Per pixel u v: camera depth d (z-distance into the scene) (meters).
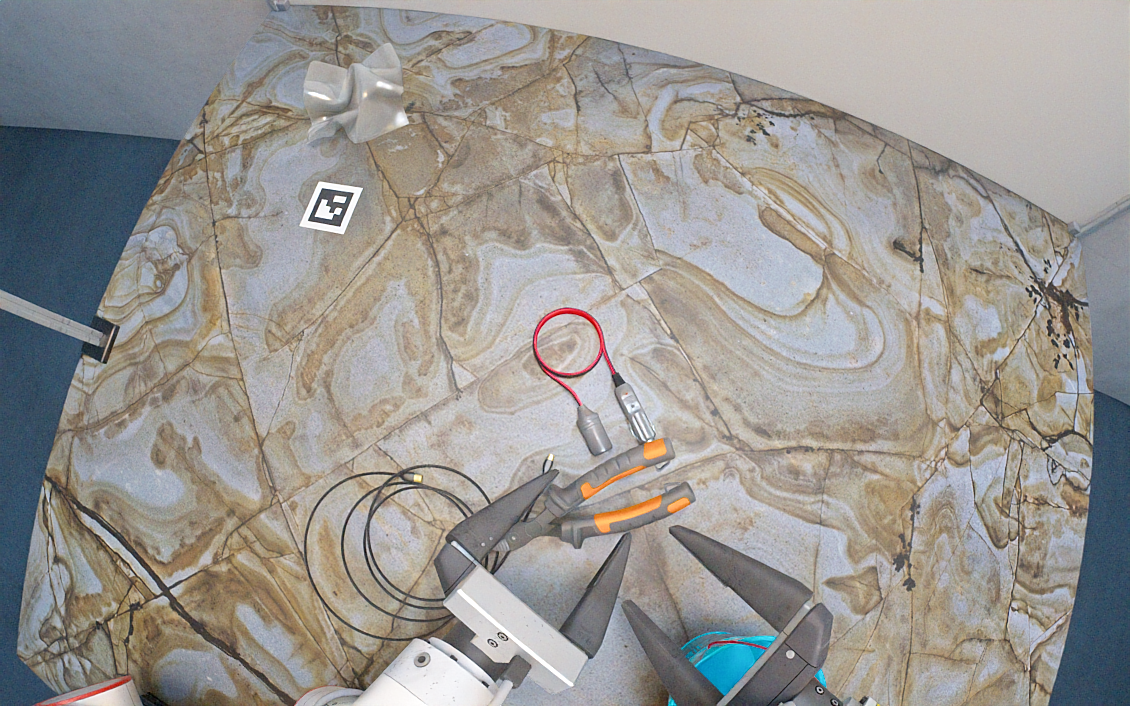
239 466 0.542
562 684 0.258
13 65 1.174
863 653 0.471
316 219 0.623
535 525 0.439
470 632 0.316
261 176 0.645
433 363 0.571
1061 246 0.605
